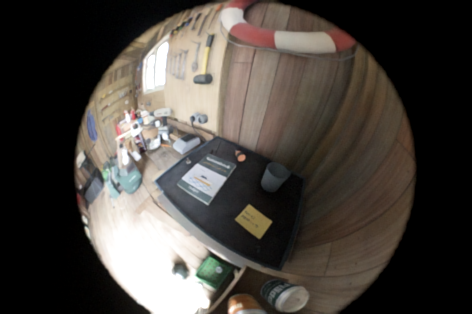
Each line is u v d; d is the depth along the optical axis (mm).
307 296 57
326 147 349
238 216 315
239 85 405
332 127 293
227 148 552
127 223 664
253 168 479
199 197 322
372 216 81
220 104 478
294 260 255
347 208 177
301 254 248
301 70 244
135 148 509
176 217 293
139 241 609
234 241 258
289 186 439
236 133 597
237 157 487
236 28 115
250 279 154
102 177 734
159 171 414
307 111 346
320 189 390
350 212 159
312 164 429
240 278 147
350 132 227
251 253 238
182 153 545
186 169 408
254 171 467
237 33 138
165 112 529
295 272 197
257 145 580
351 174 213
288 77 292
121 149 466
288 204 374
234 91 437
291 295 67
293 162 529
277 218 329
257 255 235
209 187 358
